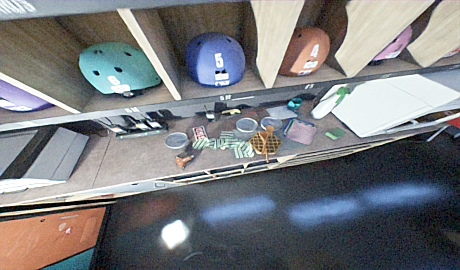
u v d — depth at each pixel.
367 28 0.351
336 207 1.260
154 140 0.818
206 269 1.031
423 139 1.693
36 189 0.654
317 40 0.364
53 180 0.619
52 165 0.630
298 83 0.420
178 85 0.395
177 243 1.135
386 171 1.456
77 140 0.771
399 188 1.344
